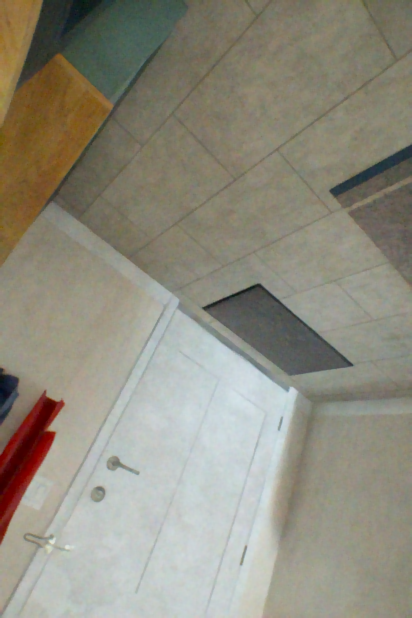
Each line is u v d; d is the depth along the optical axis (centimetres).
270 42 108.2
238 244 175.6
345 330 199.9
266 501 237.4
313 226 153.3
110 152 158.6
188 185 158.2
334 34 102.0
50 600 161.9
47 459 171.7
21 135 100.4
